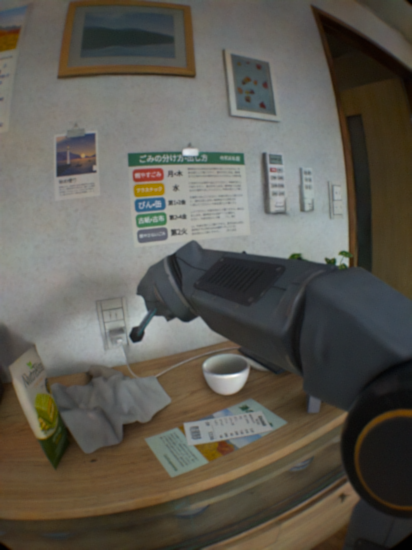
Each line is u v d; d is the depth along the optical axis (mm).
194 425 477
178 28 632
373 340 133
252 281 244
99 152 636
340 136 924
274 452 393
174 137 700
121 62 600
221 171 760
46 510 260
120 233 686
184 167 720
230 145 762
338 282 170
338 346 155
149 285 482
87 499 299
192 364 707
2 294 588
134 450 416
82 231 650
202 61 691
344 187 956
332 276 178
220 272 289
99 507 289
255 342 230
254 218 822
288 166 846
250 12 716
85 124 610
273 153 791
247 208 803
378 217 1742
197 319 797
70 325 666
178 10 618
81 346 683
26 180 577
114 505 298
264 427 455
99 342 701
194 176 733
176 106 688
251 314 214
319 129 880
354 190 1886
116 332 683
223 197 772
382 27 1023
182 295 343
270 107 781
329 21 873
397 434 99
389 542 95
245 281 251
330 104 890
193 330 797
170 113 686
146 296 494
